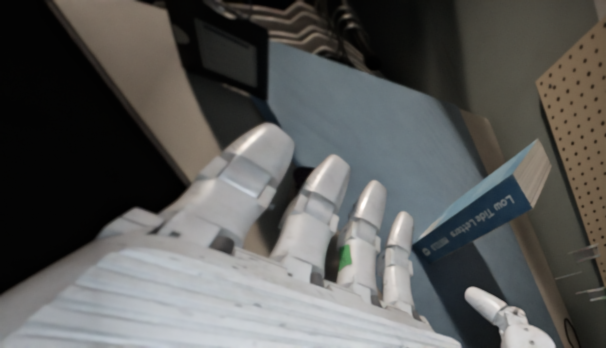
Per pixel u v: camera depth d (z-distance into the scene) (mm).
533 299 598
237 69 191
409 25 587
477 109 611
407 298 103
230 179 63
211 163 60
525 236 638
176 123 173
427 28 571
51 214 493
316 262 71
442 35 563
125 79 156
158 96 167
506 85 552
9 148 465
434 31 567
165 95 170
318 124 258
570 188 598
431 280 344
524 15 473
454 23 538
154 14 172
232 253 50
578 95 479
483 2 493
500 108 583
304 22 415
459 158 462
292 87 243
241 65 189
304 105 249
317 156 251
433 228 295
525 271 593
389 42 633
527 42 492
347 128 285
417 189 357
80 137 540
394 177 327
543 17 460
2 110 464
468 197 300
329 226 87
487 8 495
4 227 447
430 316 330
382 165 315
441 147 424
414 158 365
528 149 264
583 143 517
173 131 171
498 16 493
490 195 227
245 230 60
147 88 164
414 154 367
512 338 94
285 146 79
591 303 738
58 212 501
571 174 561
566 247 684
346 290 69
